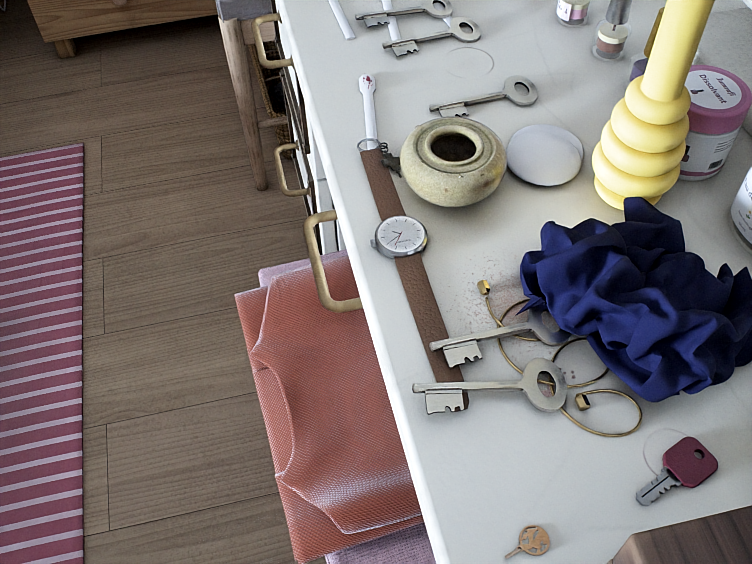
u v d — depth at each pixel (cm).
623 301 42.4
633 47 64.1
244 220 153.9
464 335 44.9
